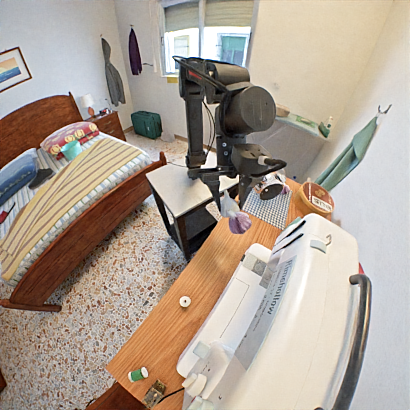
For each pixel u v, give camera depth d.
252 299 0.306
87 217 0.786
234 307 0.295
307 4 0.424
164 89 1.747
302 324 0.107
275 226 0.514
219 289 0.382
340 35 0.470
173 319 0.327
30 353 0.486
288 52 0.786
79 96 1.468
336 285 0.128
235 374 0.102
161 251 1.184
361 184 0.422
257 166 0.175
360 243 0.322
